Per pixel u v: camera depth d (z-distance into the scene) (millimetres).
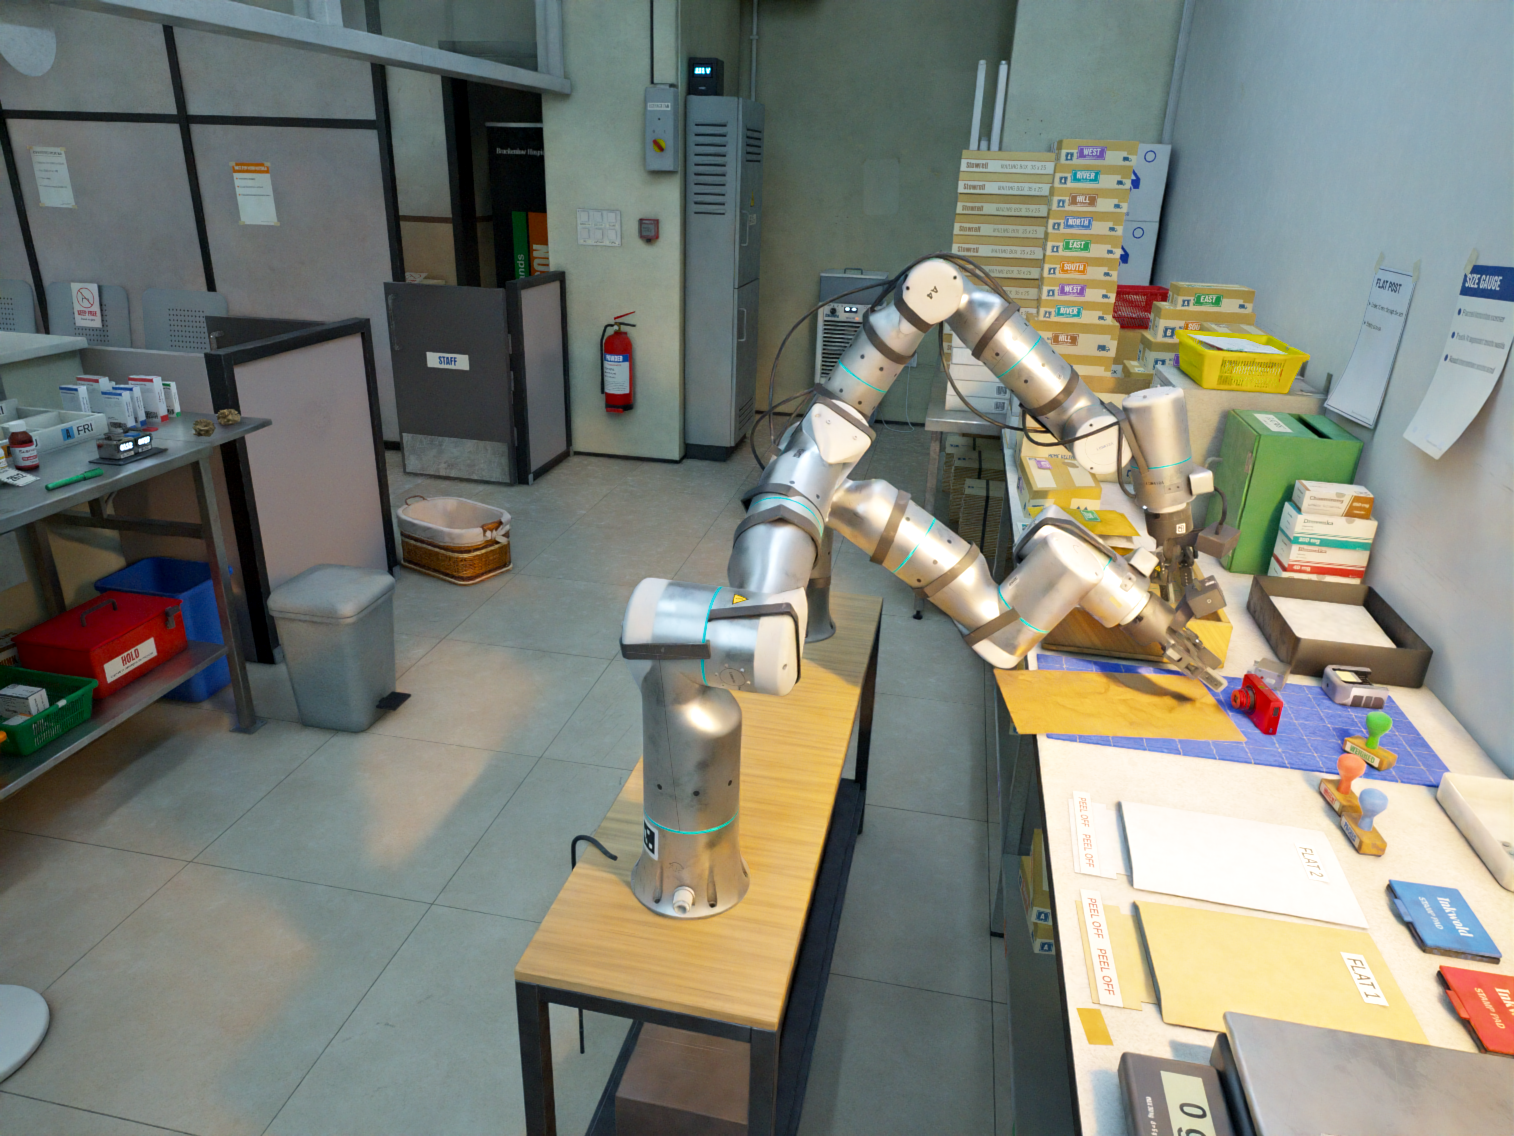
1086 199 2739
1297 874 1172
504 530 3827
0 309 5086
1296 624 1787
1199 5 4071
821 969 1858
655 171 4893
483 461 4943
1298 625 1783
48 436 2404
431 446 4981
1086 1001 1002
